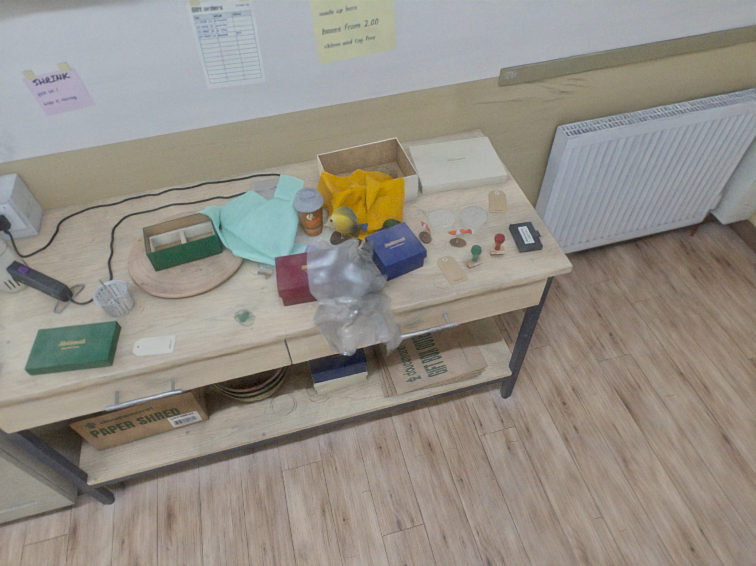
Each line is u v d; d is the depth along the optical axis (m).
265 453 1.795
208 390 1.732
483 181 1.485
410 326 1.330
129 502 1.705
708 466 1.722
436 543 1.599
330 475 1.741
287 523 1.649
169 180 1.525
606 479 1.705
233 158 1.526
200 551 1.605
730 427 1.803
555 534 1.605
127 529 1.652
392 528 1.630
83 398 1.198
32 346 1.157
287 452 1.795
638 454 1.754
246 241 1.323
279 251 1.322
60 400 1.181
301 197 1.307
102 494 1.631
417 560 1.571
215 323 1.216
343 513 1.663
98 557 1.603
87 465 1.583
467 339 1.783
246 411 1.680
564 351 2.016
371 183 1.375
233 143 1.489
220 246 1.305
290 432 1.647
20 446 1.310
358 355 1.641
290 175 1.552
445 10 1.358
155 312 1.242
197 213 1.322
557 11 1.443
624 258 2.308
